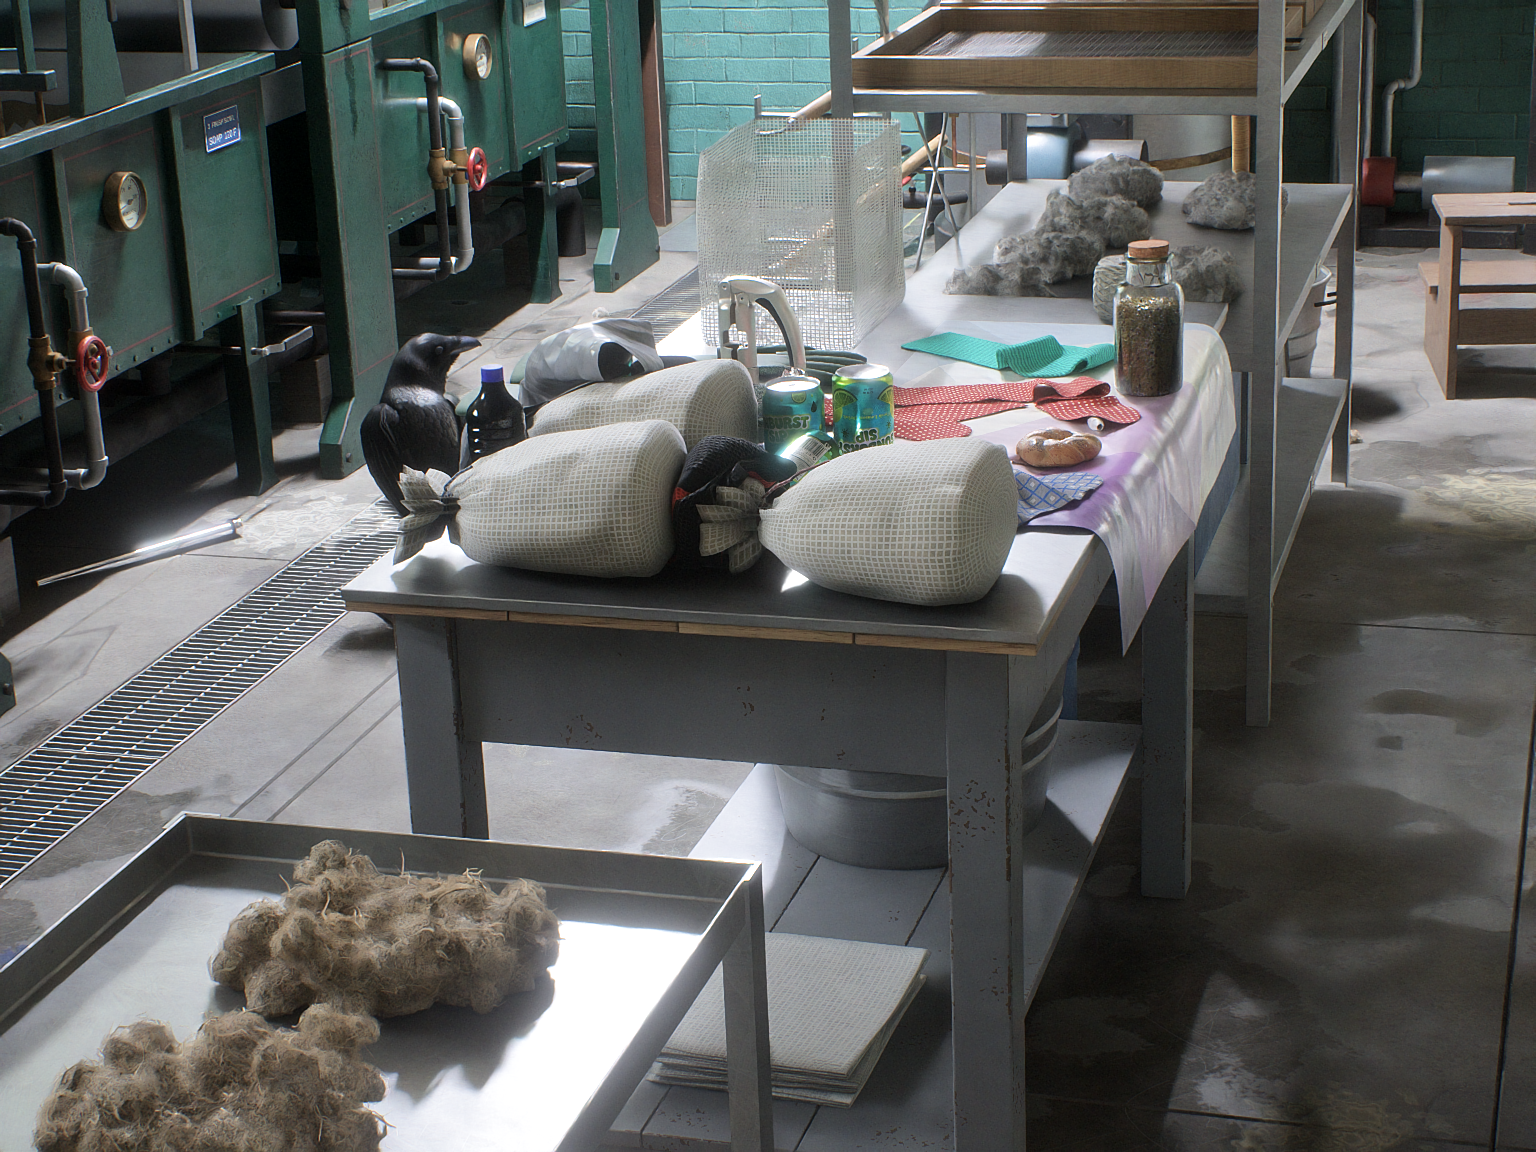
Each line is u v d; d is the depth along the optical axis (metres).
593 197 8.919
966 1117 2.818
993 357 3.518
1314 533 5.477
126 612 5.304
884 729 2.717
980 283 4.578
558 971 2.096
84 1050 2.009
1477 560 5.289
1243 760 4.426
